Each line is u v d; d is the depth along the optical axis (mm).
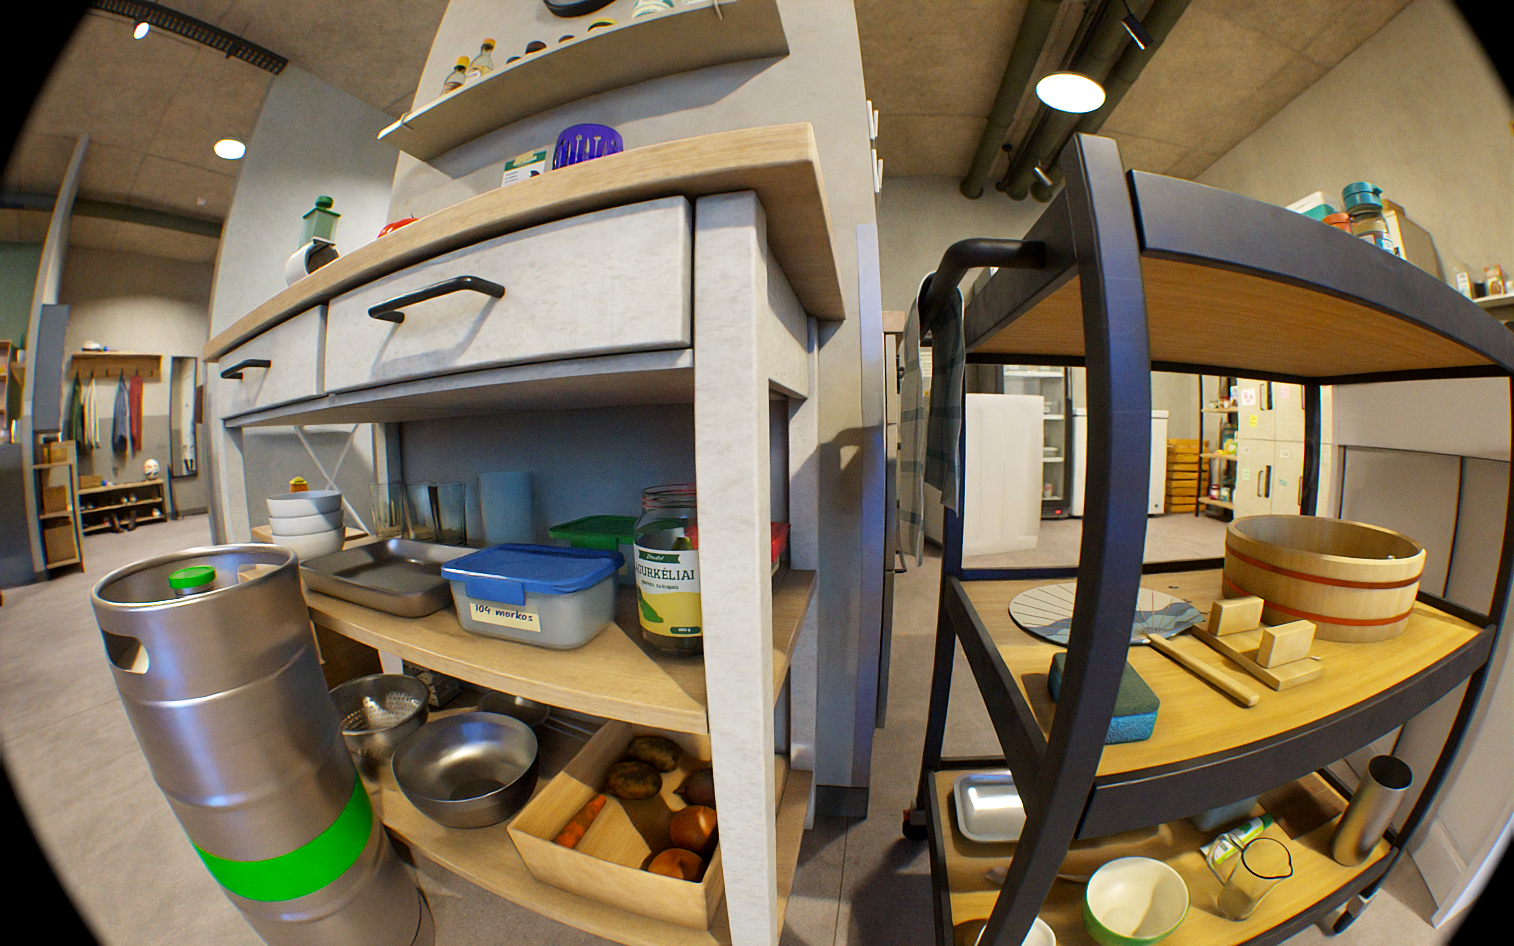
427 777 538
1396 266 121
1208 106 1878
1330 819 247
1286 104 1428
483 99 659
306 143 1592
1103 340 179
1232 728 213
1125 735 237
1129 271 171
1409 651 172
